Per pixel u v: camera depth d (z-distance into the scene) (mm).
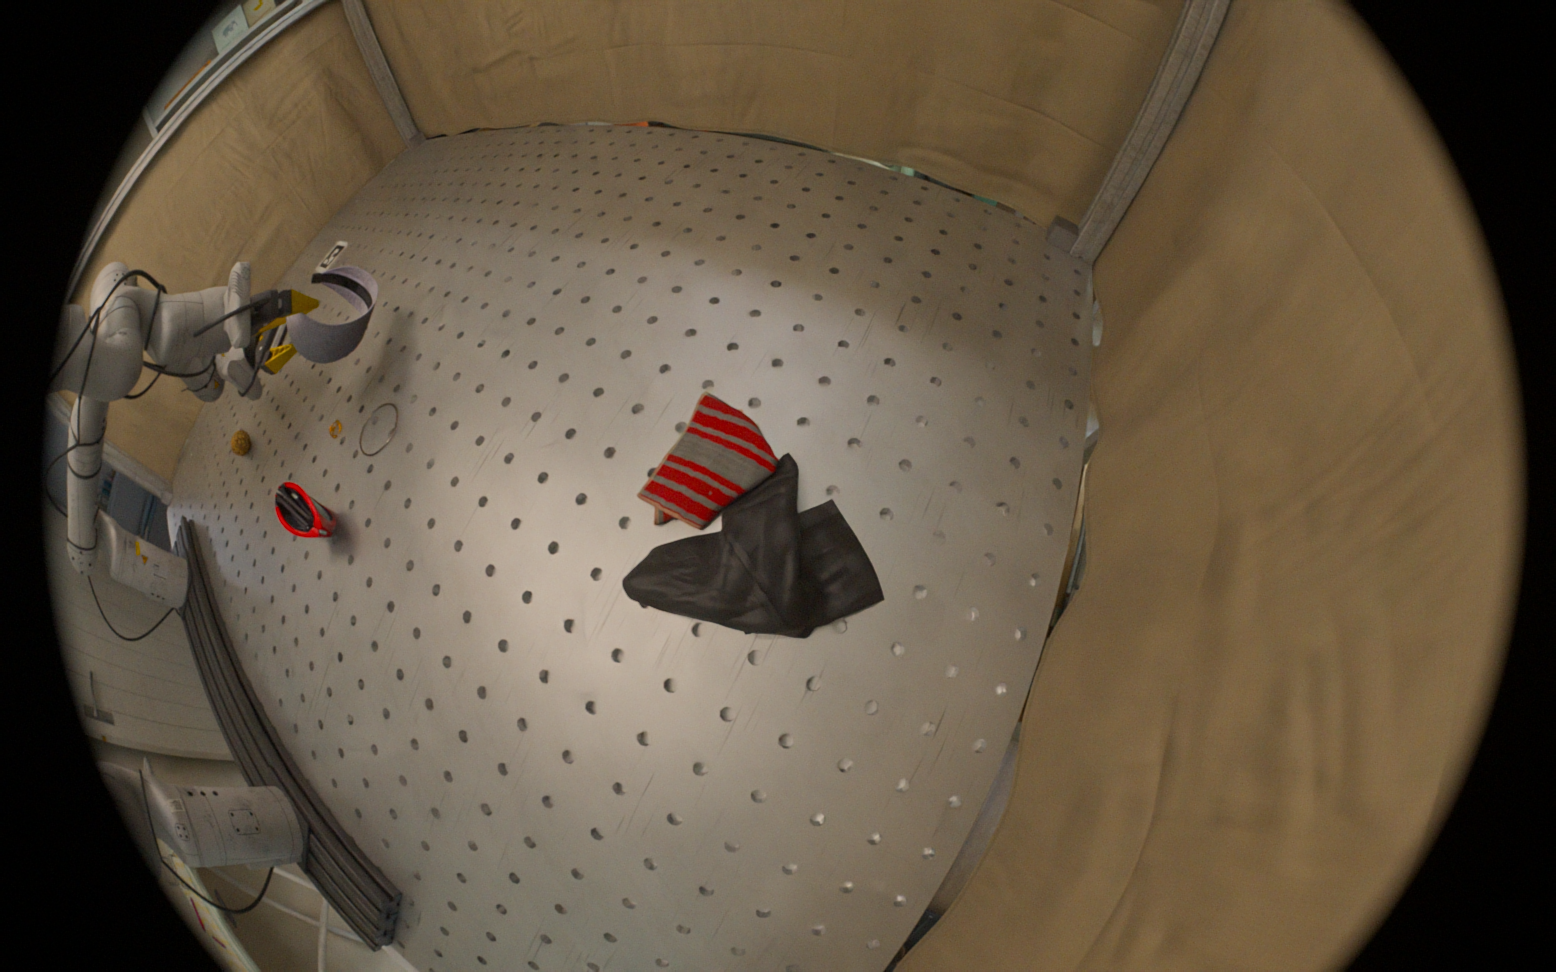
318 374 466
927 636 351
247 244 454
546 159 639
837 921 258
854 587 360
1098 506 368
